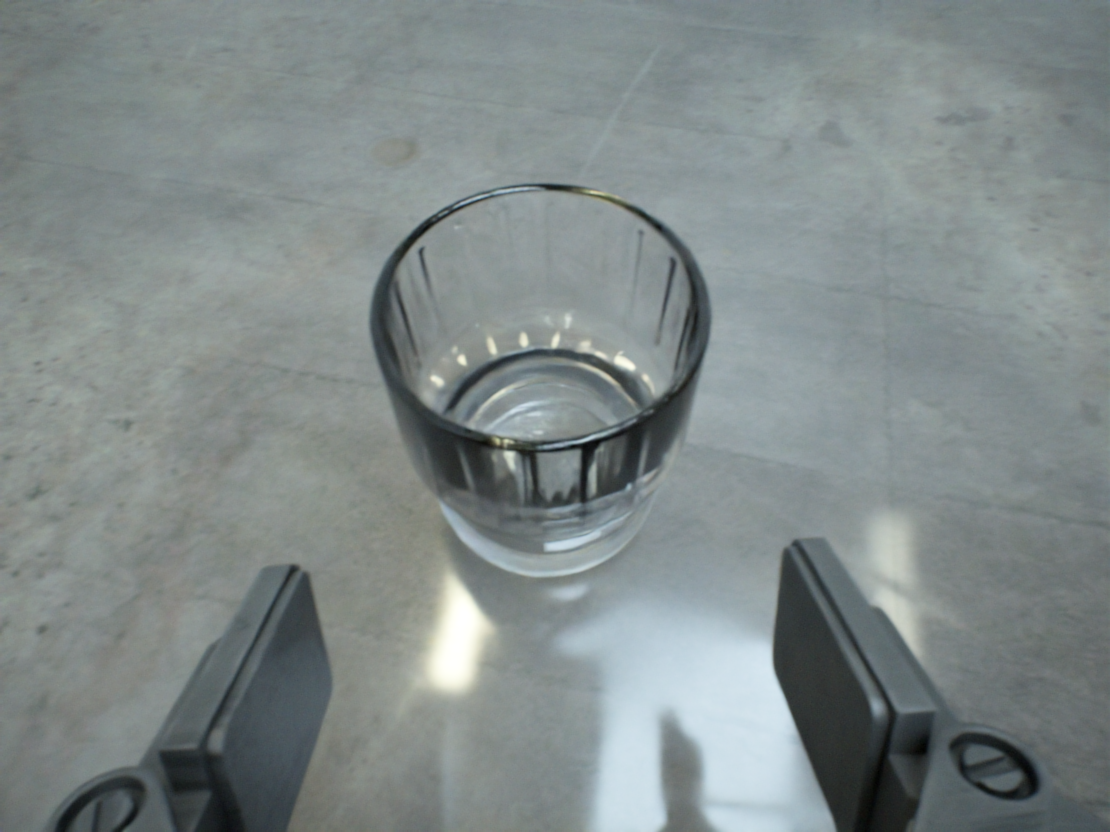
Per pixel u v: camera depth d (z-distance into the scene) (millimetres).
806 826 187
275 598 116
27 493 238
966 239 297
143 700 204
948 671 207
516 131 335
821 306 278
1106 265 289
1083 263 289
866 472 240
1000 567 223
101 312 278
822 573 115
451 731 199
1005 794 83
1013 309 277
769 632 213
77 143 331
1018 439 247
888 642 100
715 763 194
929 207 307
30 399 257
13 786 193
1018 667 207
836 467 241
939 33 374
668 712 201
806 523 231
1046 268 288
